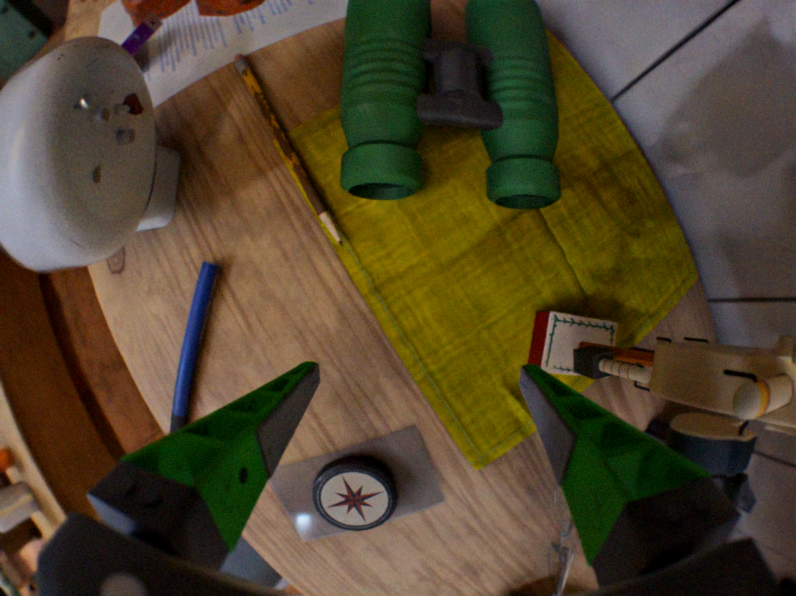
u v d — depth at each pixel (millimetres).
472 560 193
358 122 152
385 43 143
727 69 99
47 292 887
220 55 186
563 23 195
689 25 102
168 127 183
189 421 181
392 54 144
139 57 180
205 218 185
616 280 202
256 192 187
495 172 166
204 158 185
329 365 189
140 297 180
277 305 187
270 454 72
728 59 93
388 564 188
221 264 185
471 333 194
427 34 156
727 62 95
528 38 147
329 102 192
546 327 180
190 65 184
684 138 166
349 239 190
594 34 178
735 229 159
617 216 204
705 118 139
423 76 155
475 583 192
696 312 210
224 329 184
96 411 901
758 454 180
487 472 194
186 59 184
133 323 179
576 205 201
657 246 206
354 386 190
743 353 61
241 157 187
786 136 82
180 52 183
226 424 73
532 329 197
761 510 167
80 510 538
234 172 186
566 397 80
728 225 164
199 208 184
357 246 190
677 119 162
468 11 165
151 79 181
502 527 194
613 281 202
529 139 155
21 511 363
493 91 159
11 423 453
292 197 189
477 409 193
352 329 190
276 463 74
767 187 115
